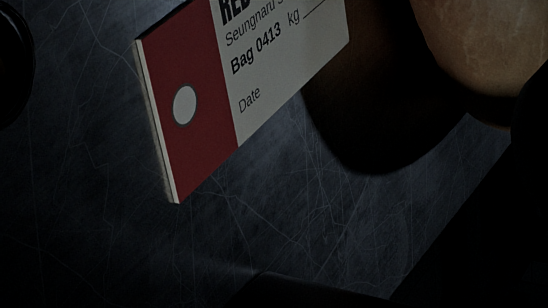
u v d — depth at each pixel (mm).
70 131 296
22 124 280
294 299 373
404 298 2594
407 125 475
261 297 376
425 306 2709
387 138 461
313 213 417
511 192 2741
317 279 428
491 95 444
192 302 358
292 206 403
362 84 434
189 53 332
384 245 475
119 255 322
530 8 411
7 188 279
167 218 339
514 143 103
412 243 500
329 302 369
